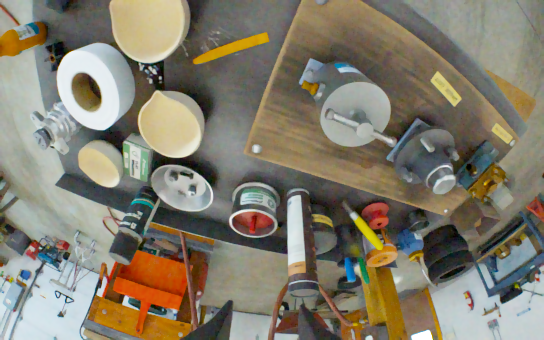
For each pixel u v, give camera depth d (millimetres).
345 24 261
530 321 1594
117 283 851
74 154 431
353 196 523
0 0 478
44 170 1608
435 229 2202
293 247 390
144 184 500
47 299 2659
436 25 258
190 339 71
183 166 432
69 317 2718
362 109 228
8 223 2777
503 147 387
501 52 896
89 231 2390
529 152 1418
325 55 293
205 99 359
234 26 279
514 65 928
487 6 733
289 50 289
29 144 1367
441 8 813
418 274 3217
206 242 1327
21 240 2801
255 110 375
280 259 2558
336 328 5019
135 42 253
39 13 198
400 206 554
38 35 208
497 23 782
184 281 1088
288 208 473
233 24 277
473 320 2557
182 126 379
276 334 4413
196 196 508
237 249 2403
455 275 2059
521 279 1865
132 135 389
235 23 276
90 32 252
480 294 2663
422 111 345
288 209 471
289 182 491
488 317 2318
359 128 208
